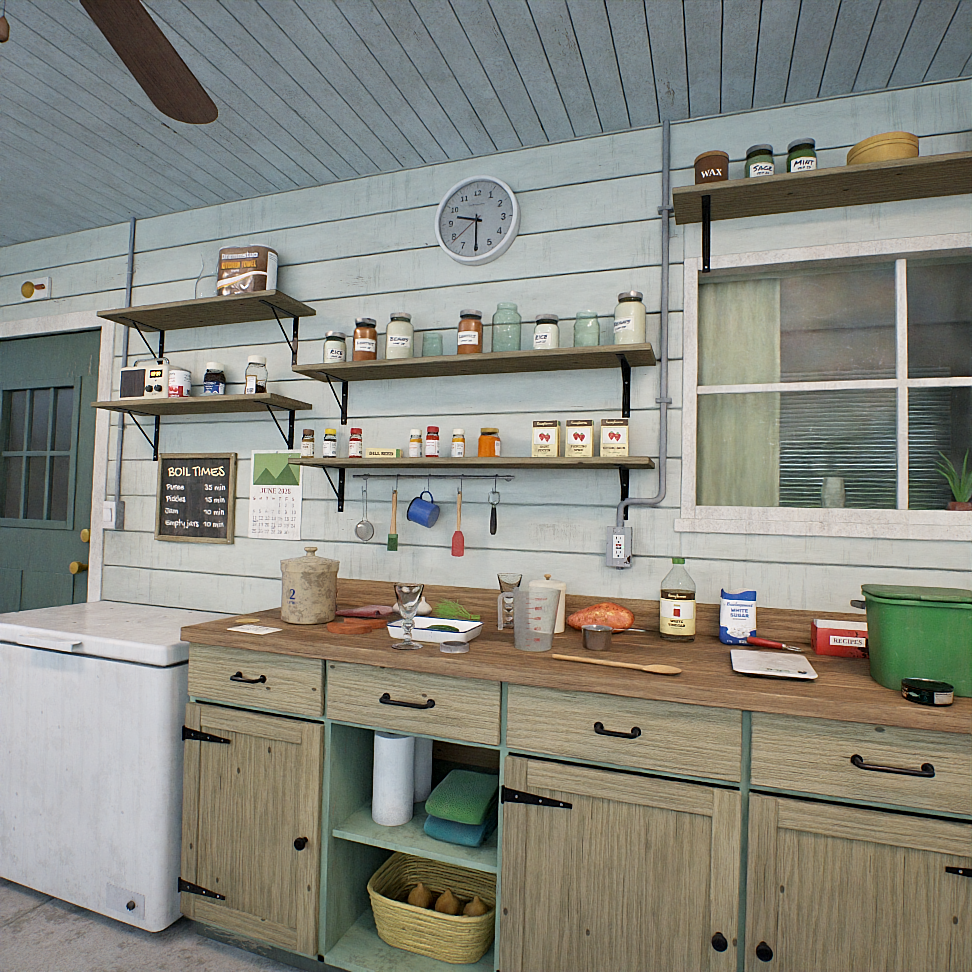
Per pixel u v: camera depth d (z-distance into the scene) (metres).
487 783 1.670
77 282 2.810
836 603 1.736
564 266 2.046
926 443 3.782
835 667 1.454
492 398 2.108
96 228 2.788
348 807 1.683
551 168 2.076
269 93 1.862
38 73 1.774
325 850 1.590
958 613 1.216
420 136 2.069
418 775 1.779
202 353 2.540
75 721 1.848
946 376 3.766
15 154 2.203
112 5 1.015
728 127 1.892
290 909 1.600
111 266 2.741
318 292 2.363
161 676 1.747
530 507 2.046
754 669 1.346
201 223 2.576
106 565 2.685
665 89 1.799
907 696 1.187
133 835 1.753
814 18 1.512
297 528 2.339
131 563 2.617
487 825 1.597
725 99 1.833
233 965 1.661
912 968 1.142
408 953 1.597
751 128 1.869
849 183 1.648
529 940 1.388
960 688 1.217
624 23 1.556
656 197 1.956
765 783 1.240
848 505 3.911
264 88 1.839
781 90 1.782
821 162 1.800
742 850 1.266
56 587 2.794
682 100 1.845
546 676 1.375
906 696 1.190
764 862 1.231
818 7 1.477
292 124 2.016
